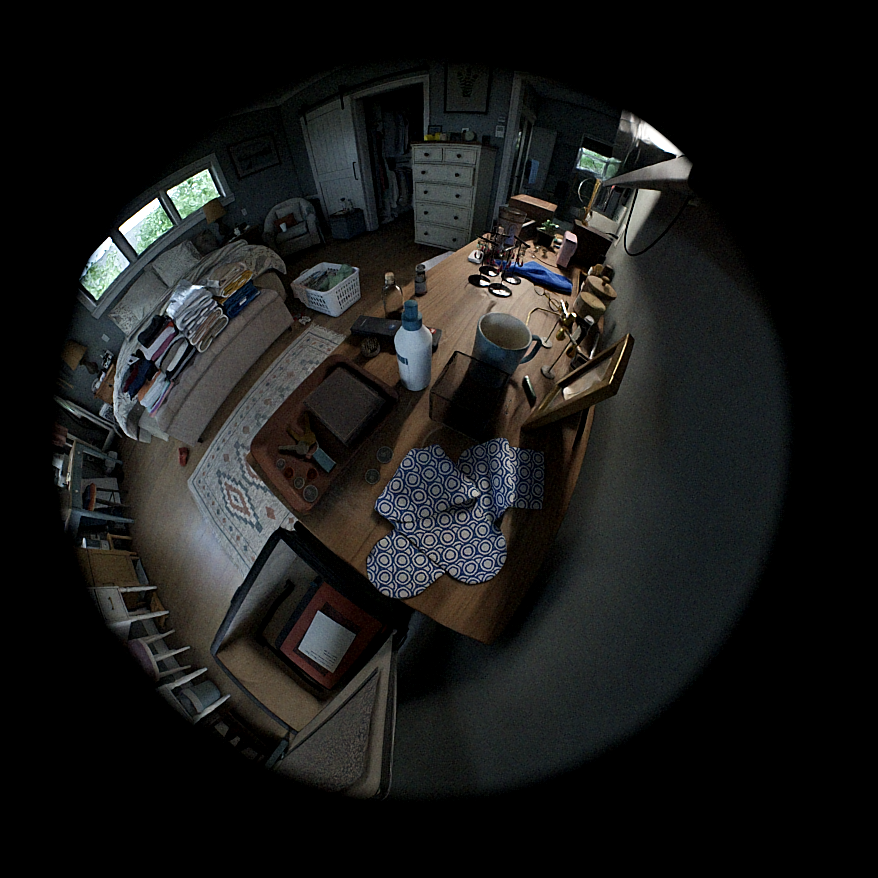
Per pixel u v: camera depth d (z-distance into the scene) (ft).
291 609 1.397
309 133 3.500
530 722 0.251
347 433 0.981
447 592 0.775
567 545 0.831
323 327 5.289
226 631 0.848
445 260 1.712
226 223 5.089
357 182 5.808
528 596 0.837
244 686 0.659
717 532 0.190
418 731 0.484
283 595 1.451
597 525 0.708
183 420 3.208
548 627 0.565
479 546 0.839
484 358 0.967
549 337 1.313
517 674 0.480
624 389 0.951
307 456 0.996
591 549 0.657
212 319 3.132
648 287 0.856
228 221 5.100
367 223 7.819
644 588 0.323
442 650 1.113
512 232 1.571
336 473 0.965
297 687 0.993
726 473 0.219
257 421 4.210
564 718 0.196
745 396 0.189
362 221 7.532
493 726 0.315
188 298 2.430
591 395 0.592
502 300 1.459
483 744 0.257
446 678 0.788
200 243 4.459
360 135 3.725
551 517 0.882
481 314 1.383
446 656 1.005
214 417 4.307
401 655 1.642
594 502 0.817
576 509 0.936
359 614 1.220
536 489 0.927
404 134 4.895
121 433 4.192
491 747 0.230
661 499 0.435
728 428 0.241
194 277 3.404
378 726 0.315
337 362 1.172
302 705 0.818
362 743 0.241
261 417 4.247
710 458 0.288
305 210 6.299
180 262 3.710
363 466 0.992
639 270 1.012
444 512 0.895
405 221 8.822
